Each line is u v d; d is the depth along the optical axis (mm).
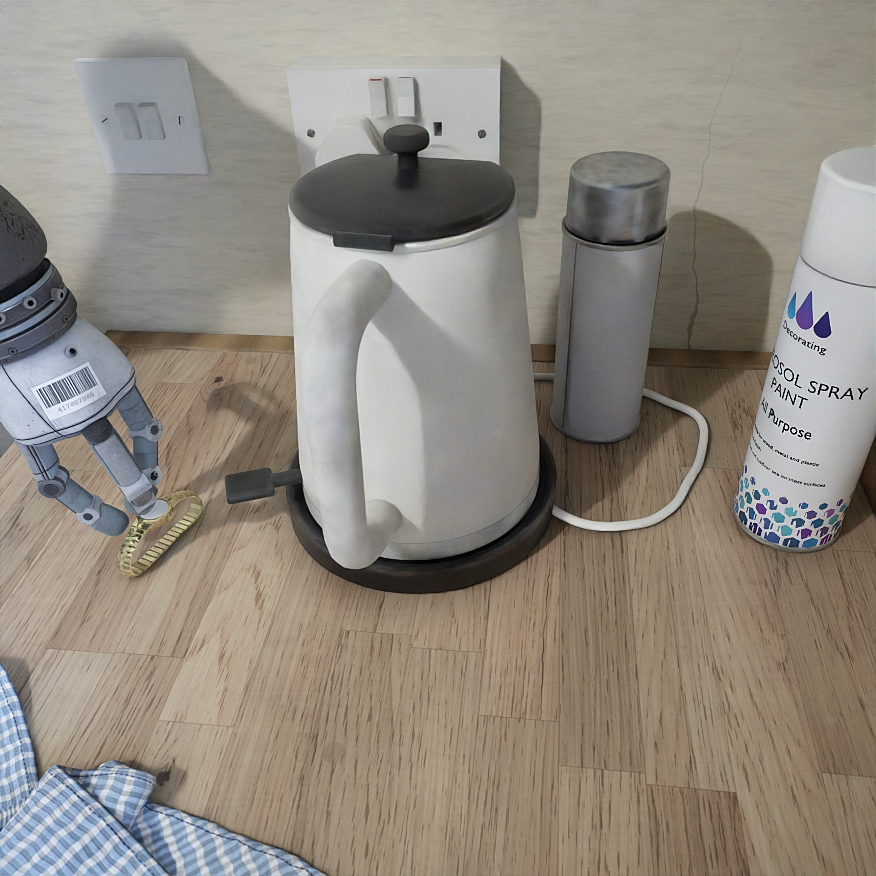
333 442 364
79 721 431
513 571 502
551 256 656
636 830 376
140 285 720
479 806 387
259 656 459
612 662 448
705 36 544
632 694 432
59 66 608
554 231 643
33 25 592
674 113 577
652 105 576
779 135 578
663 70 561
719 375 659
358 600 488
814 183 596
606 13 543
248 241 680
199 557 521
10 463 603
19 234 387
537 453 512
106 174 658
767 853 366
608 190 482
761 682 434
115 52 597
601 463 579
